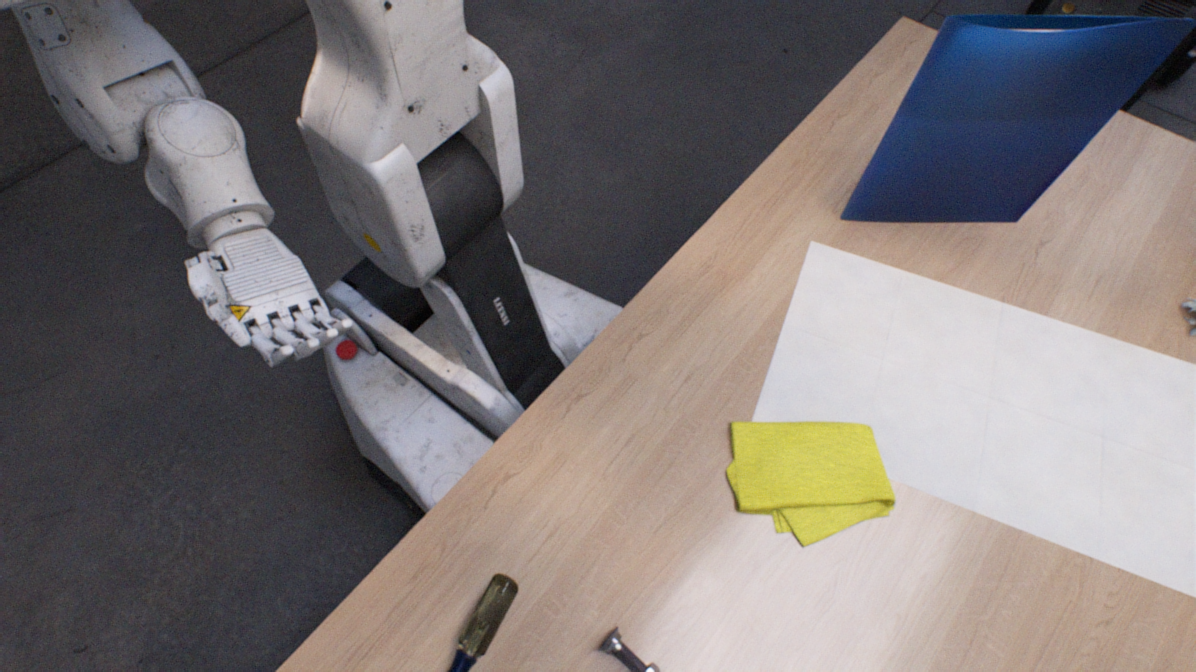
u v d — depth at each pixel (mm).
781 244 827
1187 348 751
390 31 510
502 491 667
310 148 658
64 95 535
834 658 590
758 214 852
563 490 668
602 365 741
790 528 646
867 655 591
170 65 575
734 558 634
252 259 576
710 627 603
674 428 702
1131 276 802
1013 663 588
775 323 768
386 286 1206
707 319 771
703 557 634
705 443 693
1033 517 653
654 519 653
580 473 677
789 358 744
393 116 577
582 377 733
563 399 719
